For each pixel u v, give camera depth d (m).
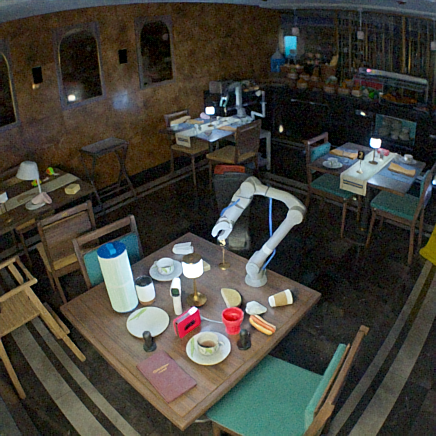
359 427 1.669
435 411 1.635
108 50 3.879
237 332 1.447
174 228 3.705
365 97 4.896
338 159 3.122
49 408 1.855
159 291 1.706
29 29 3.041
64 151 3.933
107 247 1.470
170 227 3.727
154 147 4.945
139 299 1.616
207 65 5.147
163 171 5.114
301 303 1.575
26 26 3.000
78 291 2.876
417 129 4.403
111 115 4.256
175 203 4.200
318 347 2.244
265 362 1.621
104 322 1.526
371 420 1.694
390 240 3.270
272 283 1.712
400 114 4.500
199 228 3.678
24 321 1.865
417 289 2.617
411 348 2.107
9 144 3.371
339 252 3.167
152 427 1.786
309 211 3.863
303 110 5.646
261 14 5.618
